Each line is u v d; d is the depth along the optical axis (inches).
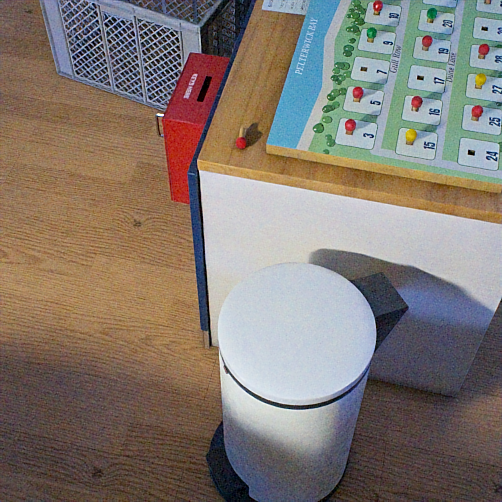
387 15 72.65
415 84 67.29
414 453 79.81
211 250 72.97
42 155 103.58
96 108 108.68
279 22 73.77
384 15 72.65
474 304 70.02
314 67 68.56
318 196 63.67
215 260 74.08
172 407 82.72
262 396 58.79
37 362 85.84
